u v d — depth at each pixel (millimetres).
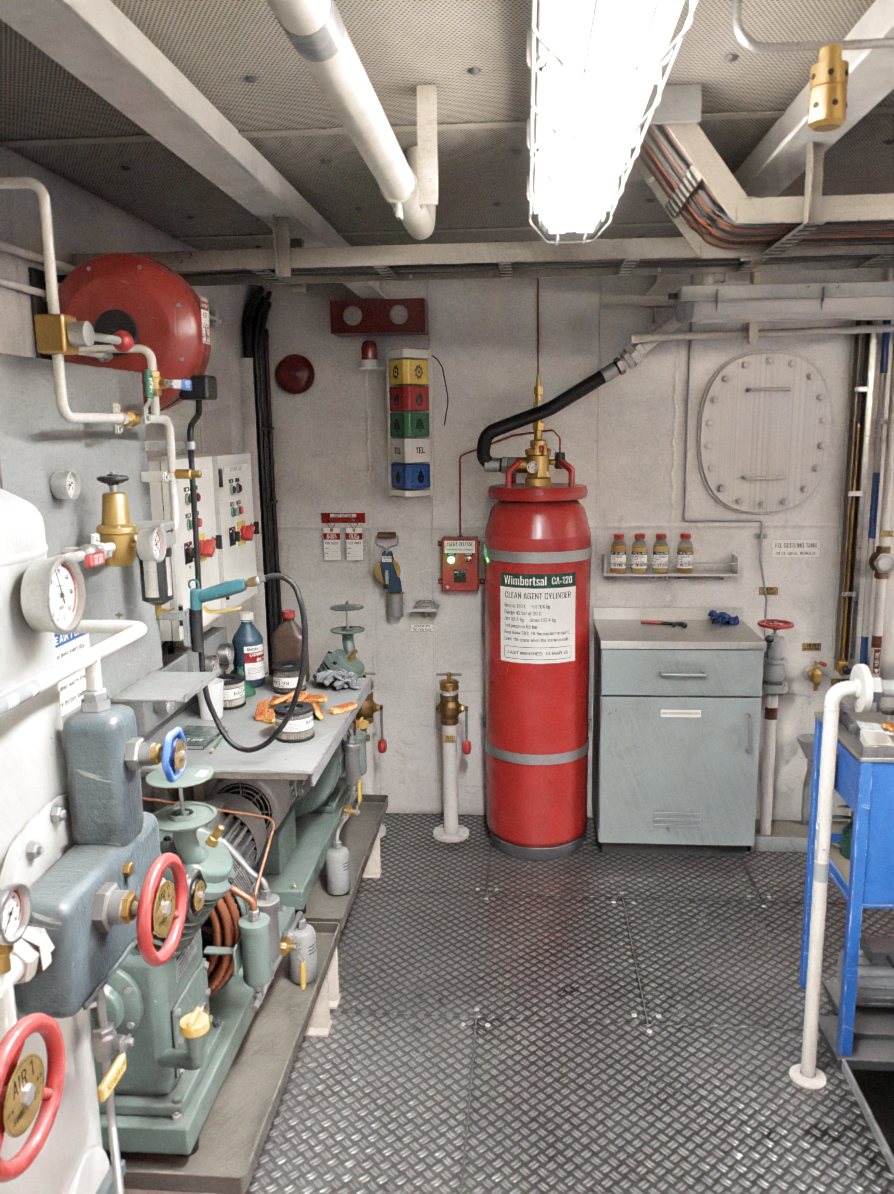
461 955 2994
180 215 2626
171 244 2910
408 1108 2324
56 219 2199
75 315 2046
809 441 3651
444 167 2175
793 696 3872
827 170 2243
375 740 4052
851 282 3026
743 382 3629
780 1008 2702
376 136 1327
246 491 2695
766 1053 2510
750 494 3706
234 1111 1950
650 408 3703
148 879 1151
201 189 2345
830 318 3092
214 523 2419
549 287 3648
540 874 3527
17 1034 845
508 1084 2404
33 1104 878
